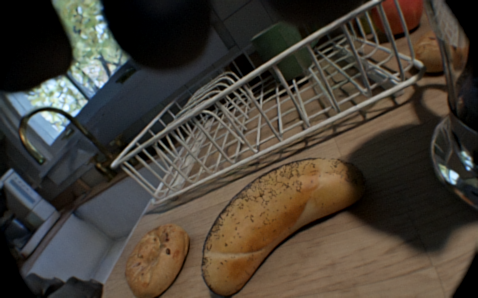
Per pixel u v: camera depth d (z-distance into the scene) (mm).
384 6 304
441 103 180
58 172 990
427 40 222
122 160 285
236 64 518
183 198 343
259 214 161
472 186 108
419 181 144
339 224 159
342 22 173
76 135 809
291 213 159
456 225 109
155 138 259
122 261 303
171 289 206
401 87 196
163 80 656
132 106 723
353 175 155
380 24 330
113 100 697
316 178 157
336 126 252
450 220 113
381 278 115
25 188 871
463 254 95
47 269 714
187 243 236
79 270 815
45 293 84
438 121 169
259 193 168
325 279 134
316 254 152
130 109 731
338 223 160
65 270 770
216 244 159
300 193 157
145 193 751
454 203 118
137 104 716
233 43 586
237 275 154
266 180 175
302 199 156
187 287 196
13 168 1062
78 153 891
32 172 1046
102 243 947
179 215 309
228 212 173
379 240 132
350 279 125
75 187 1027
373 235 137
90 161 799
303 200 156
